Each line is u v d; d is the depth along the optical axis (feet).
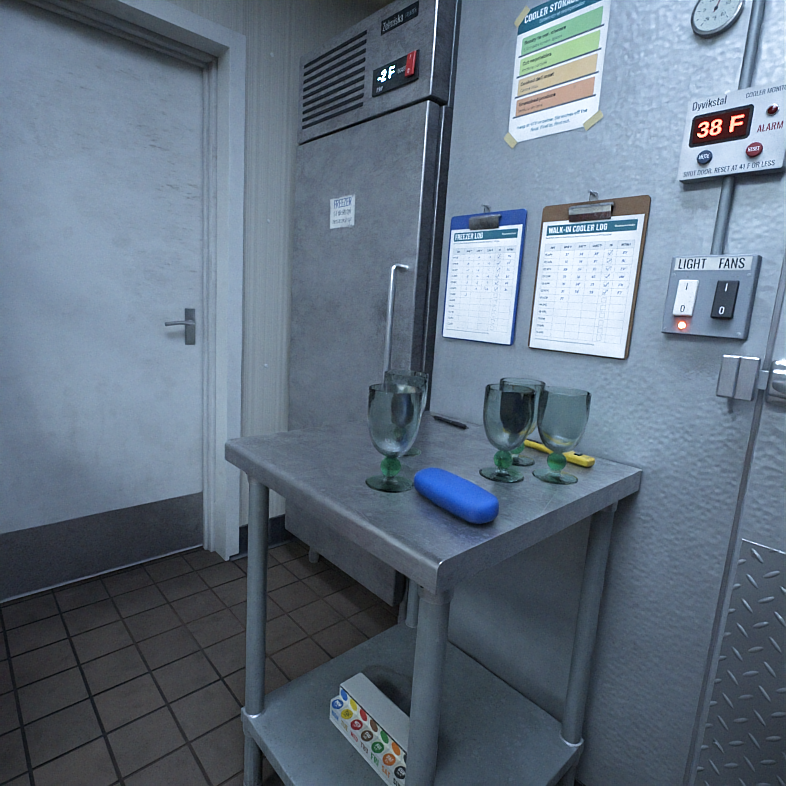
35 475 5.747
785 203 2.580
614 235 3.211
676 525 3.074
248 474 2.998
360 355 5.406
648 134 3.048
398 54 4.699
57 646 5.141
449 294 4.283
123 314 6.089
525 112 3.657
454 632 4.540
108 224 5.822
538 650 3.881
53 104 5.294
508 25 3.719
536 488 2.706
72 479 6.013
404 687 3.873
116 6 5.160
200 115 6.307
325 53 5.528
